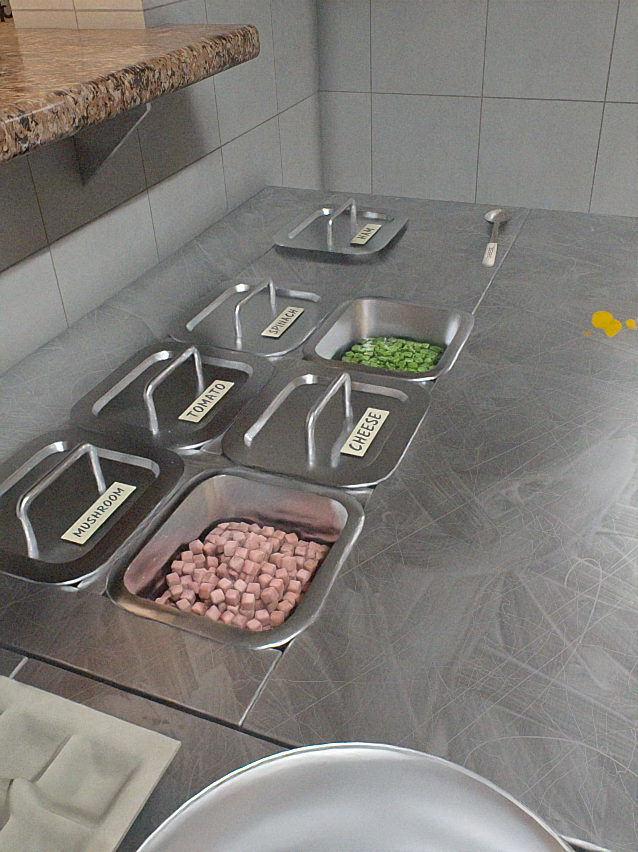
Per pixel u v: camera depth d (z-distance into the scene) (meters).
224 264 1.079
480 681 0.502
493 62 1.340
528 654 0.518
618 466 0.675
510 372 0.810
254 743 0.474
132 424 0.770
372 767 0.362
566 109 1.335
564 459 0.686
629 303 0.924
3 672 0.526
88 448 0.685
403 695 0.496
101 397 0.800
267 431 0.749
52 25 1.029
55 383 0.836
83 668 0.526
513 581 0.572
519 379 0.798
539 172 1.405
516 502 0.643
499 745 0.465
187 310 0.956
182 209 1.129
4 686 0.491
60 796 0.443
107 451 0.724
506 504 0.641
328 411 0.773
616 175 1.358
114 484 0.691
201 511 0.687
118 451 0.721
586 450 0.695
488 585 0.569
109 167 0.966
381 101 1.447
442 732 0.474
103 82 0.737
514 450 0.701
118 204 0.994
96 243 0.969
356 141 1.505
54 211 0.892
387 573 0.584
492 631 0.535
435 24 1.344
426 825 0.367
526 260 1.040
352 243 1.114
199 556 0.650
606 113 1.314
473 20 1.319
